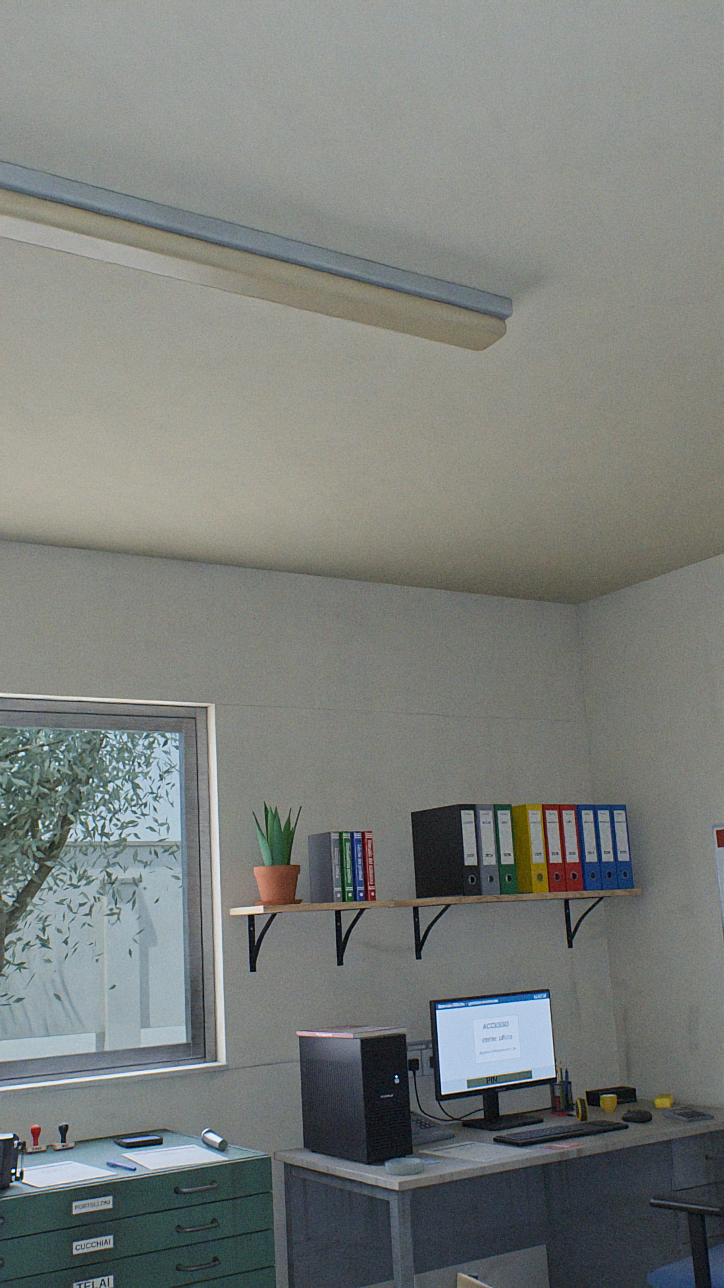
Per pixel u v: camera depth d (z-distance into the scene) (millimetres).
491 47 1920
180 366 2935
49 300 2600
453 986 4682
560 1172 4520
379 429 3375
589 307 2762
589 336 2901
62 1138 3700
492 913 4845
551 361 3020
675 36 1919
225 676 4446
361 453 3539
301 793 4511
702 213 2413
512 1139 3993
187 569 4454
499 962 4815
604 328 2865
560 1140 4019
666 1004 4832
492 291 2667
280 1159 4069
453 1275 4433
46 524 3988
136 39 1860
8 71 1913
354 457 3567
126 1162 3429
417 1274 4360
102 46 1870
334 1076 3953
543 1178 4581
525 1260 4602
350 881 4306
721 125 2144
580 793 5205
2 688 4015
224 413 3215
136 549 4296
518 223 2411
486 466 3697
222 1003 4197
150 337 2785
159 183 2218
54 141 2086
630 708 5100
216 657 4443
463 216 2377
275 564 4564
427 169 2222
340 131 2102
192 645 4403
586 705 5318
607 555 4690
